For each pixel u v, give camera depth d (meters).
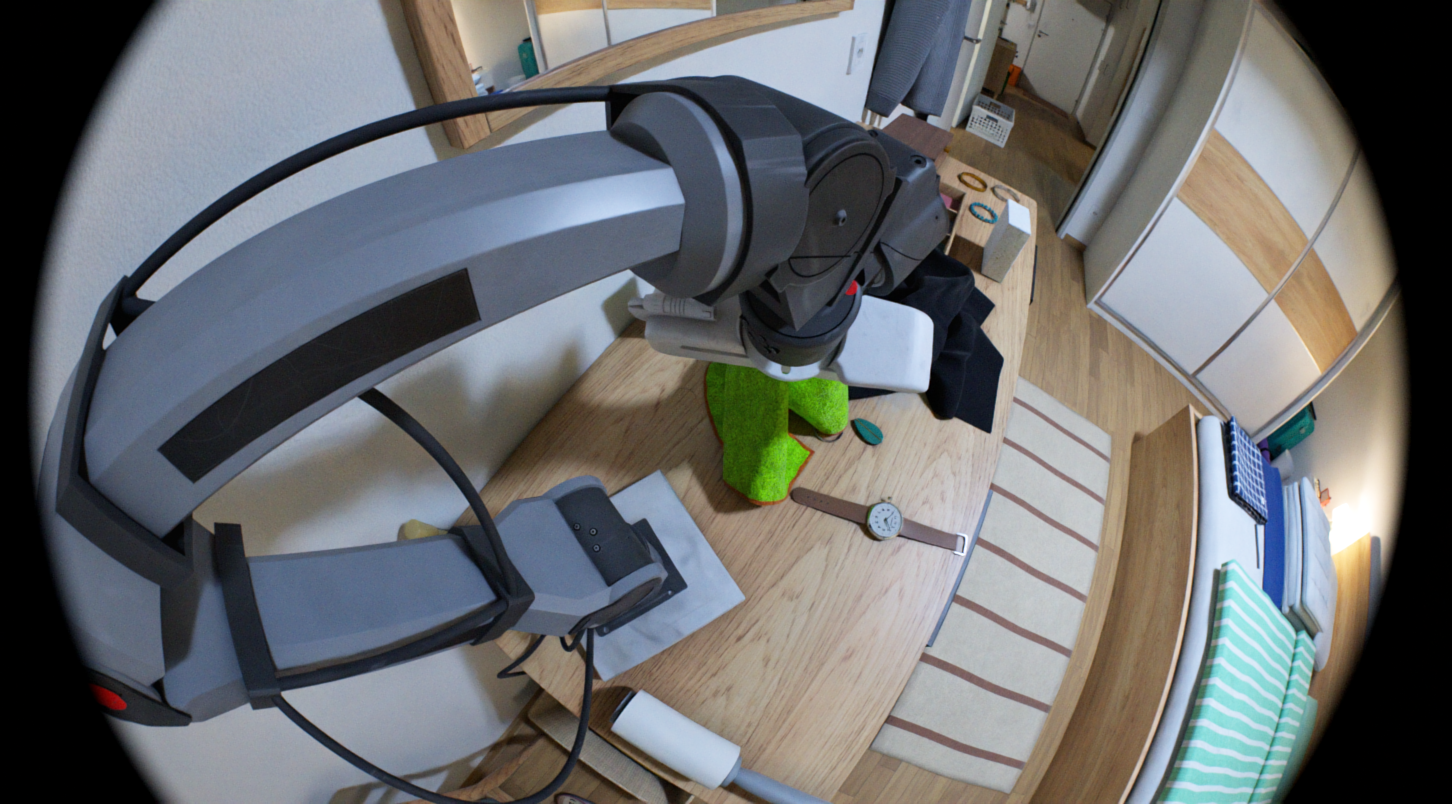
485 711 0.683
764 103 0.086
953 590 0.380
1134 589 0.902
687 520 0.391
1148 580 0.851
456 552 0.168
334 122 0.133
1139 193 1.288
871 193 0.115
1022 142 2.806
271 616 0.078
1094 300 1.668
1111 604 0.984
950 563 0.374
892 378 0.240
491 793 0.512
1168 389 1.464
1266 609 0.377
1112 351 1.579
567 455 0.439
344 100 0.130
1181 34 0.547
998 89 2.786
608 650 0.329
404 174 0.064
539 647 0.338
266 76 0.077
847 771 0.276
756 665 0.335
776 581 0.374
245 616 0.065
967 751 0.829
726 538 0.396
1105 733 0.621
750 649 0.342
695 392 0.477
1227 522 0.628
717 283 0.103
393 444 0.287
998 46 2.432
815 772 0.278
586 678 0.217
